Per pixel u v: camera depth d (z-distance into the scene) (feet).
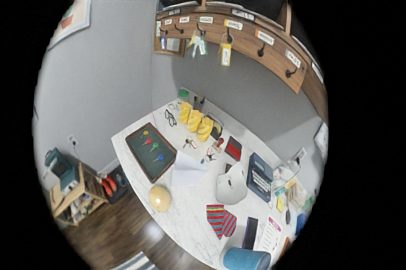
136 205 2.657
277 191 0.733
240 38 0.445
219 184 1.024
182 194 0.931
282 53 0.245
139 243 1.660
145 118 1.721
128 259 1.025
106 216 1.883
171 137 1.506
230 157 1.376
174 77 2.384
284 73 0.296
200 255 0.443
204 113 2.121
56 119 0.716
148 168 1.057
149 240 1.848
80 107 1.404
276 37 0.223
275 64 0.331
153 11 1.663
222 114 1.788
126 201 2.635
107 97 2.095
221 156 1.375
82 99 1.391
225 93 1.617
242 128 1.555
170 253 1.619
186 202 0.870
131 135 1.313
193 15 0.572
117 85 2.220
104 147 2.626
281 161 0.997
